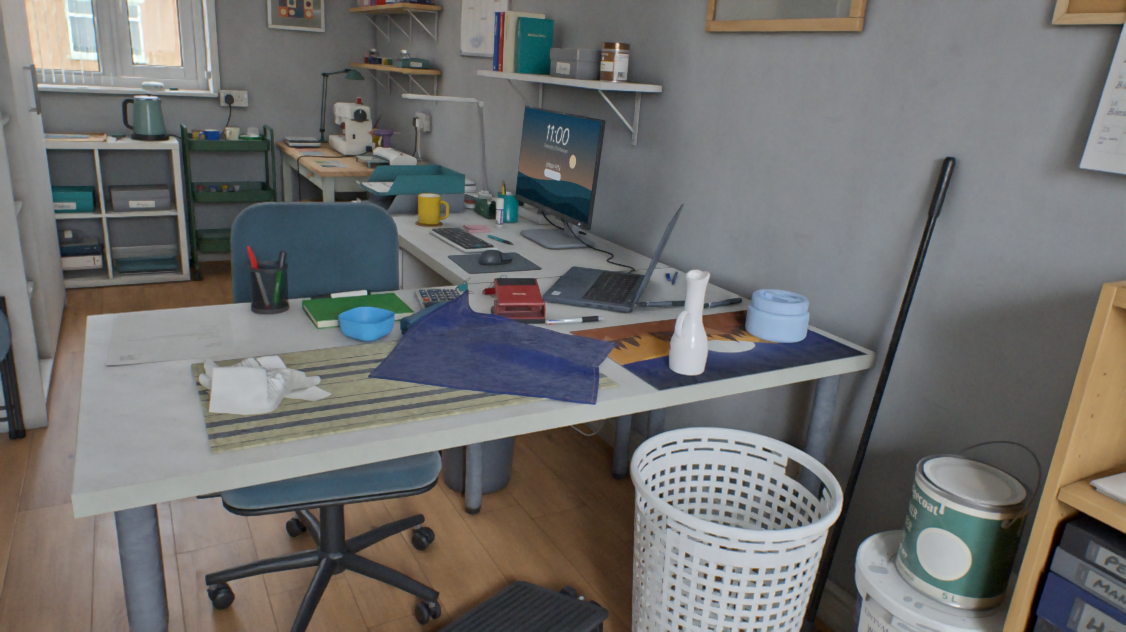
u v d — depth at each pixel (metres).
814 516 1.551
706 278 1.449
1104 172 1.286
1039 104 1.367
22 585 1.877
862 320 1.747
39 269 2.866
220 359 1.417
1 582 1.882
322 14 4.575
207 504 2.255
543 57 2.788
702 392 1.462
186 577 1.944
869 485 1.774
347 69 4.321
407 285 2.684
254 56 4.484
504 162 3.319
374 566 1.847
